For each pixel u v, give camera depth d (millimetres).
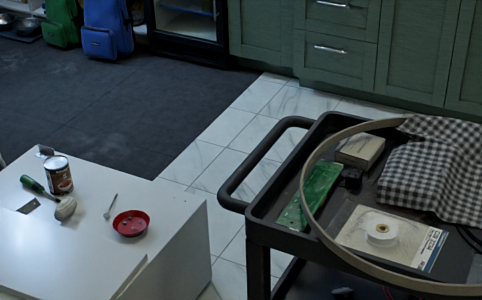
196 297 2235
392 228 1293
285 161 1451
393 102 3200
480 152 1471
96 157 2943
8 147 3025
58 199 2116
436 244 1286
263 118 3165
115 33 3607
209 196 2700
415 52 2936
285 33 3265
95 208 2093
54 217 2023
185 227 2037
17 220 2016
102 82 3492
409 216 1357
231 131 3082
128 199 2124
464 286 1113
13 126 3168
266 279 1398
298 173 1484
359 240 1302
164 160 2911
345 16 3002
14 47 3857
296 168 1496
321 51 3153
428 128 1522
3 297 1799
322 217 1362
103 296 1757
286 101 3286
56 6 3717
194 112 3226
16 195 2157
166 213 2064
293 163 1476
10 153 2986
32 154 2342
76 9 3744
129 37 3638
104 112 3248
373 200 1401
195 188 2747
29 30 3923
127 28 3609
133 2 4058
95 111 3258
